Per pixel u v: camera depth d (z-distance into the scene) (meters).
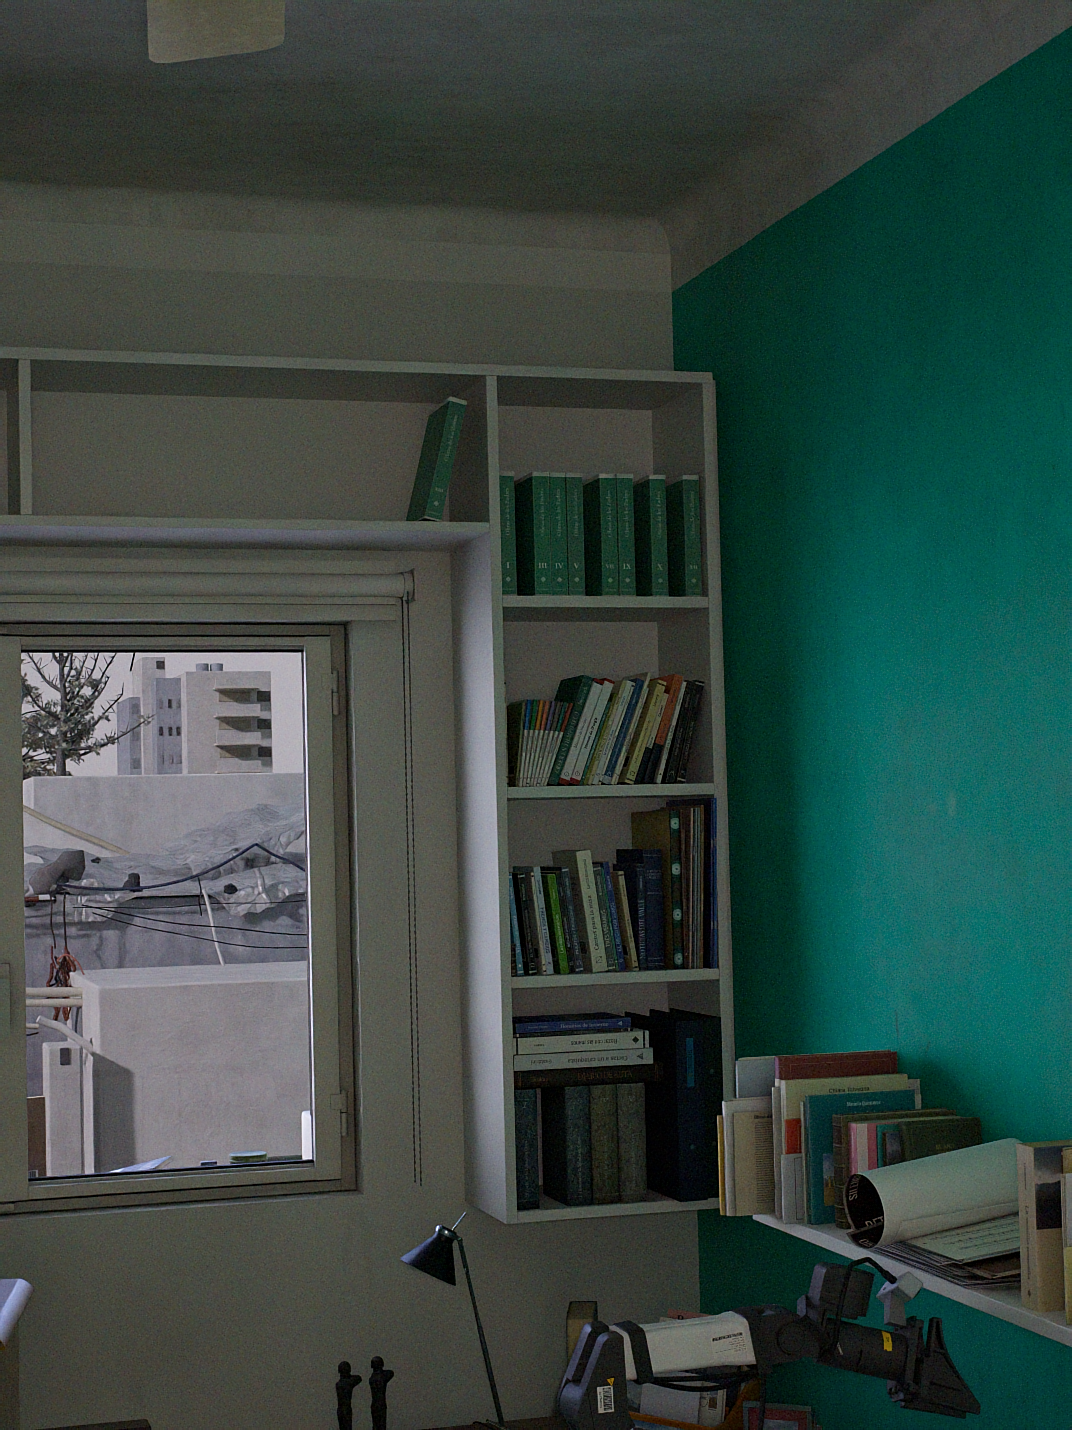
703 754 4.200
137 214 4.183
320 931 4.259
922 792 3.467
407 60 3.491
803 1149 3.356
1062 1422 3.087
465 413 4.204
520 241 4.395
